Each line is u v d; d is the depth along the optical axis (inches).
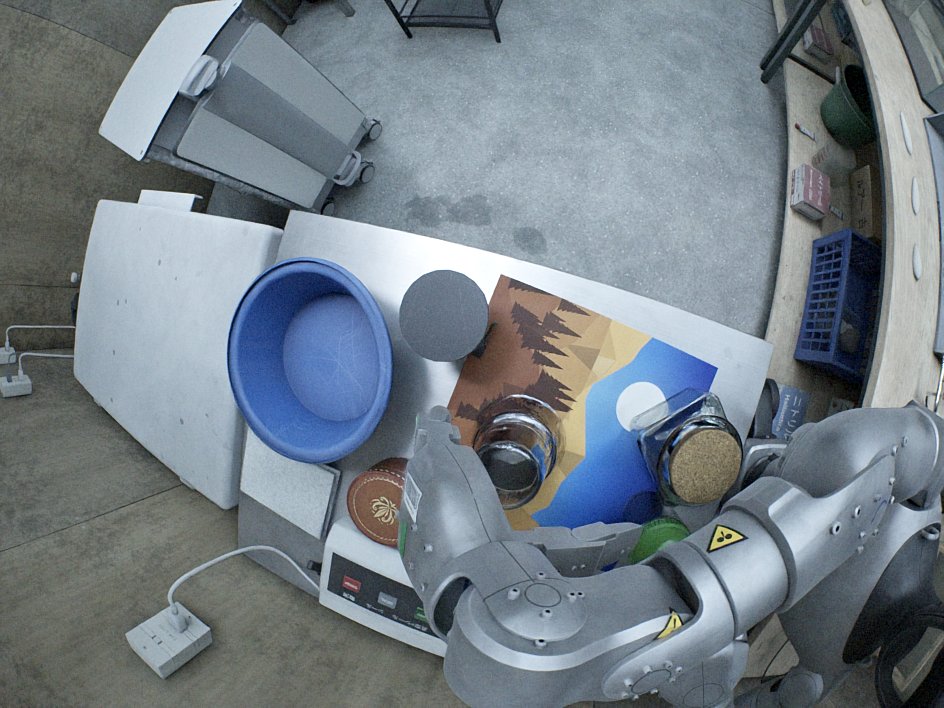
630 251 49.03
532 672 3.85
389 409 20.49
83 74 25.08
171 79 23.22
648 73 46.63
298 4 57.80
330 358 20.91
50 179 28.20
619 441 18.14
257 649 15.99
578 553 7.43
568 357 18.51
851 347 33.24
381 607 18.21
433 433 9.68
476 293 15.50
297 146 36.88
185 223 23.47
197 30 22.71
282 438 18.42
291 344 21.42
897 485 4.86
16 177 21.71
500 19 50.62
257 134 31.30
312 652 17.60
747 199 44.91
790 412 35.61
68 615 9.21
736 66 43.07
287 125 33.66
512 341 19.01
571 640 4.28
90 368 27.69
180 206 24.54
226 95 24.89
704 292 47.15
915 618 3.28
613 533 8.04
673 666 4.08
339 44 56.53
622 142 48.35
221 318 22.76
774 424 36.13
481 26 47.18
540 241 51.37
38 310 32.47
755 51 41.74
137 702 7.65
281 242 21.55
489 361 19.26
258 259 22.05
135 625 12.40
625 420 18.06
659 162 47.44
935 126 11.26
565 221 50.58
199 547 22.07
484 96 51.88
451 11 52.15
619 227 49.17
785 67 34.52
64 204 32.50
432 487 7.43
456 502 7.05
